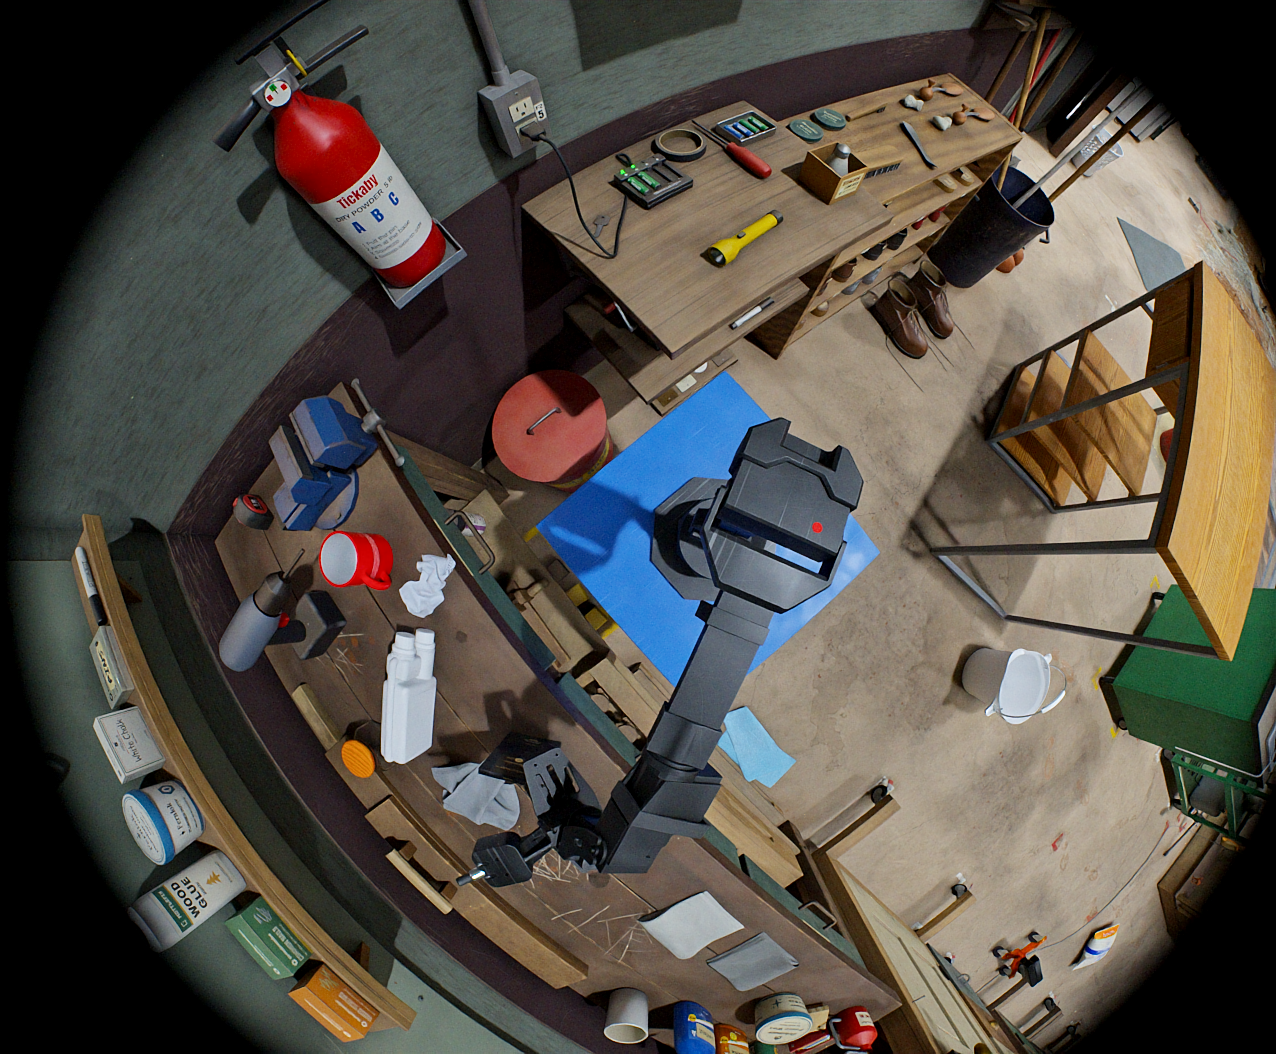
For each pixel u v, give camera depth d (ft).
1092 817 4.707
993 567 4.913
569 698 2.278
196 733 1.291
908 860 4.736
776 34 1.615
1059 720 4.808
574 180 2.072
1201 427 1.732
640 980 1.932
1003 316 5.070
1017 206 3.621
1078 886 4.631
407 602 1.977
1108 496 4.953
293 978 0.871
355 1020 0.808
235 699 1.684
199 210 0.817
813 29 1.647
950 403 5.005
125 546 1.396
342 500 1.989
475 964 1.683
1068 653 4.853
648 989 1.927
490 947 1.875
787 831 4.566
